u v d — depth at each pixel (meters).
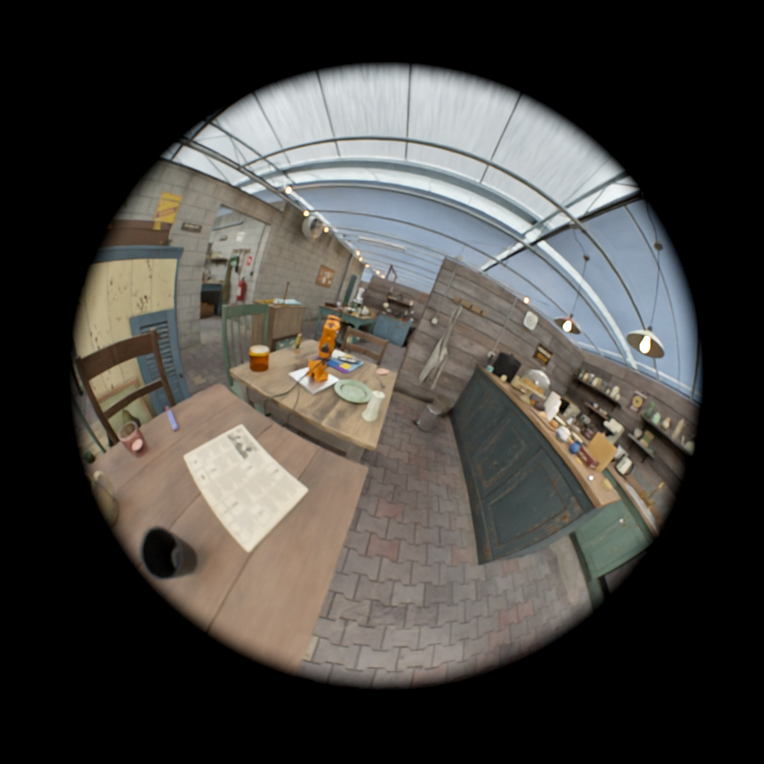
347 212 1.936
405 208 1.793
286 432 0.426
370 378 0.930
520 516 0.578
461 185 1.066
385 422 1.794
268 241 1.906
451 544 0.725
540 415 0.897
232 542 0.123
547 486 0.533
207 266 2.252
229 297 2.507
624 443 0.605
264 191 1.333
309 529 0.225
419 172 1.065
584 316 1.698
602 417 1.098
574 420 1.487
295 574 0.131
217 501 0.166
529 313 1.693
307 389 0.619
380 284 5.230
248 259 2.129
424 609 0.299
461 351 2.148
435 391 2.435
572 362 1.779
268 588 0.084
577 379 1.691
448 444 1.779
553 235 0.769
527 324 1.758
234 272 2.265
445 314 2.058
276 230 1.897
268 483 0.268
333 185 1.181
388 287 5.229
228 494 0.194
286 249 2.415
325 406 0.588
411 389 2.488
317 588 0.120
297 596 0.093
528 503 0.586
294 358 0.817
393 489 1.079
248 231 1.880
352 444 0.558
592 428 1.223
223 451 0.265
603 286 0.788
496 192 0.933
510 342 1.957
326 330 0.626
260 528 0.176
